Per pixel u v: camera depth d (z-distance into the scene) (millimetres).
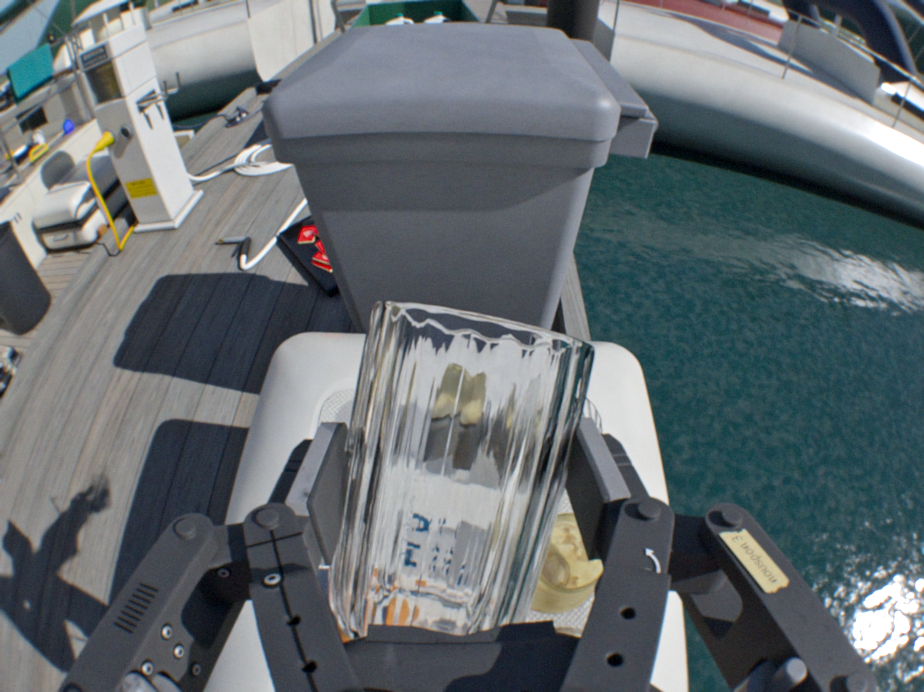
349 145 519
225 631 72
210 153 2233
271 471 434
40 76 1263
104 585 770
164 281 1508
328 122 488
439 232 656
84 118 1840
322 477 97
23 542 768
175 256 1604
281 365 553
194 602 76
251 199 1860
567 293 1389
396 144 520
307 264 1503
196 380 1217
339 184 583
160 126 1486
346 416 475
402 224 643
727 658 63
